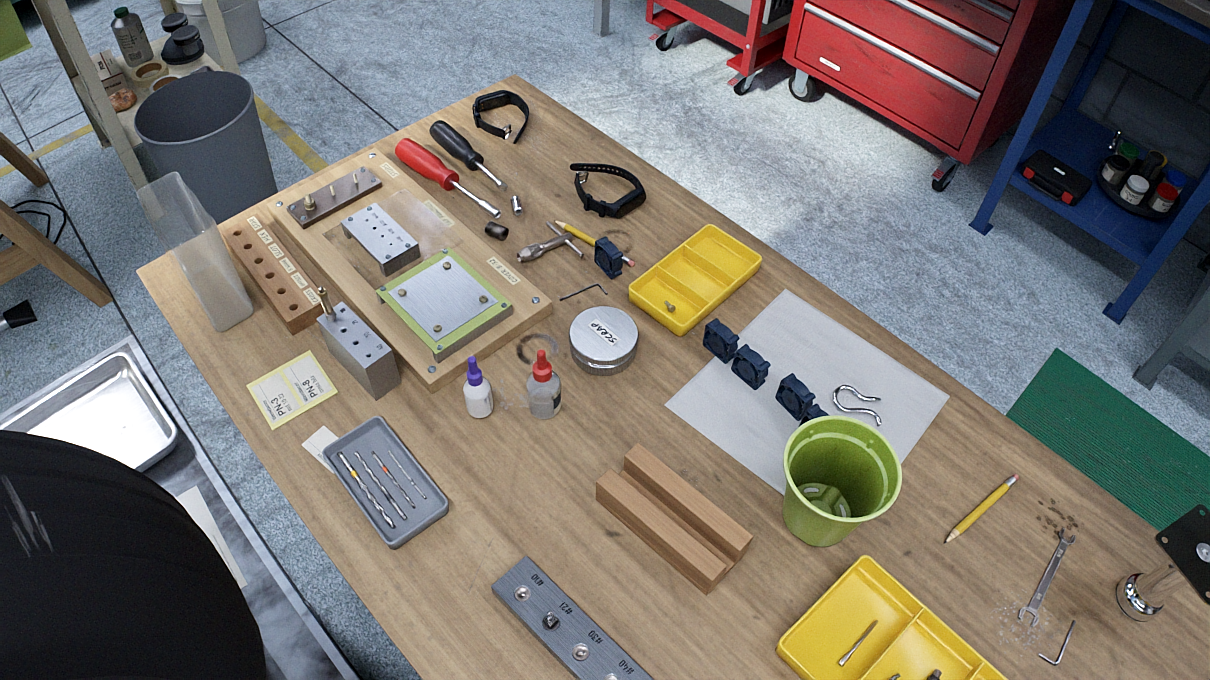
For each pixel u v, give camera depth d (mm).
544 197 907
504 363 754
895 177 2317
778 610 606
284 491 658
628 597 611
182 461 758
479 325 741
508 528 646
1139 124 2137
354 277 795
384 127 2395
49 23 2012
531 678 567
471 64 2630
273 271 792
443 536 639
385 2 2905
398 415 713
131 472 415
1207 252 2162
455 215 884
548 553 633
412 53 2670
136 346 848
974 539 647
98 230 2081
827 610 604
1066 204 1942
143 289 1944
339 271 800
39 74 2603
